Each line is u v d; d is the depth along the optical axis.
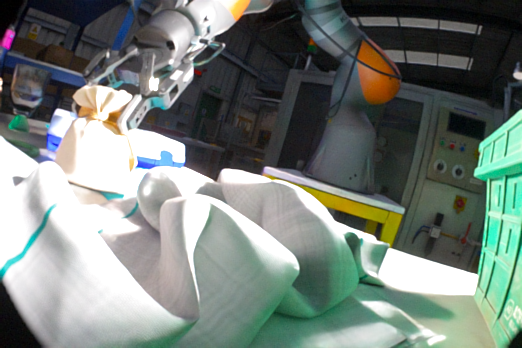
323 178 0.740
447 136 1.073
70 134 0.202
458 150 1.038
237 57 8.076
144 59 0.257
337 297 0.124
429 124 1.174
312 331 0.112
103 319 0.051
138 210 0.199
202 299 0.101
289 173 0.724
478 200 1.002
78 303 0.051
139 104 0.237
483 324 0.125
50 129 0.269
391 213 0.614
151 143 0.397
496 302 0.127
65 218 0.071
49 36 3.353
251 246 0.106
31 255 0.058
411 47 8.454
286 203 0.172
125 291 0.061
